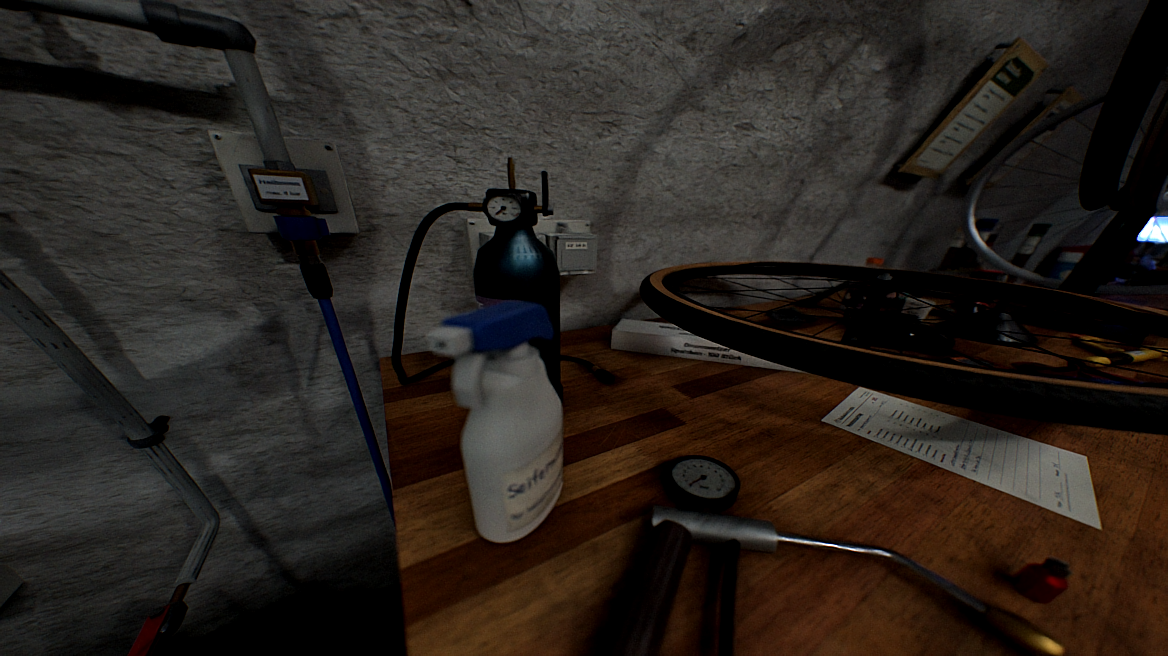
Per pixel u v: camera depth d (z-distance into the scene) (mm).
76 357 384
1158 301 1263
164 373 473
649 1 446
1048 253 2773
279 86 365
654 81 524
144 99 331
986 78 779
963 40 714
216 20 282
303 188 345
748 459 357
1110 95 336
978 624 217
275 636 762
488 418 213
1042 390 235
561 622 210
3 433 434
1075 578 248
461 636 201
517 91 458
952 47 720
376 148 435
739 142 672
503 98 458
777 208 861
